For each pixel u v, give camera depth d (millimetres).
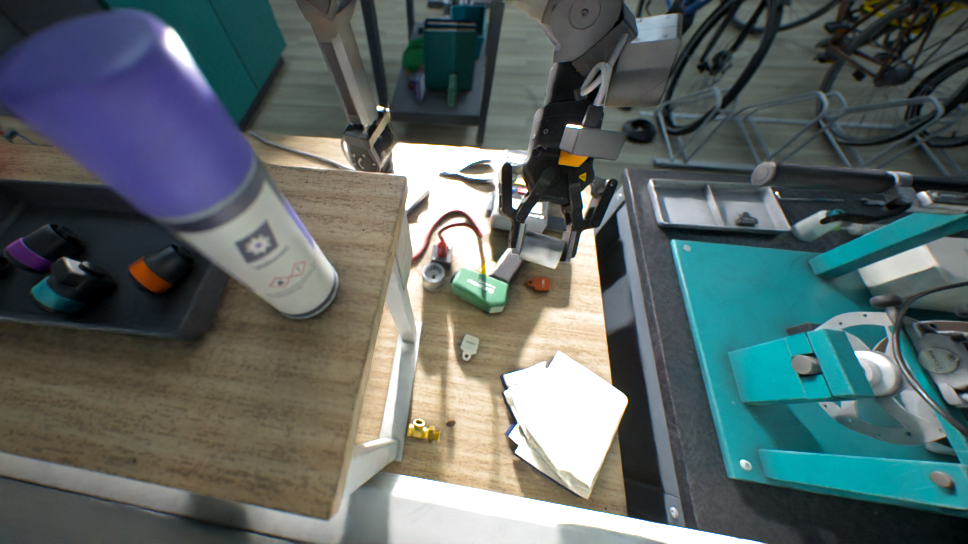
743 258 584
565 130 300
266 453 189
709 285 563
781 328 522
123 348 224
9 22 1384
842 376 358
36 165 317
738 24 2445
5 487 307
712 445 461
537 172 358
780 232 606
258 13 2109
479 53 1991
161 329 224
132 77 83
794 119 1995
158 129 93
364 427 494
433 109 1816
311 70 2502
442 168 740
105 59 84
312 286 201
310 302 212
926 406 397
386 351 547
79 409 206
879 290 529
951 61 1738
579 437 444
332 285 227
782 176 392
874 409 463
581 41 294
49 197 281
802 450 444
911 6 1514
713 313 539
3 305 240
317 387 205
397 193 278
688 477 445
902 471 306
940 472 282
